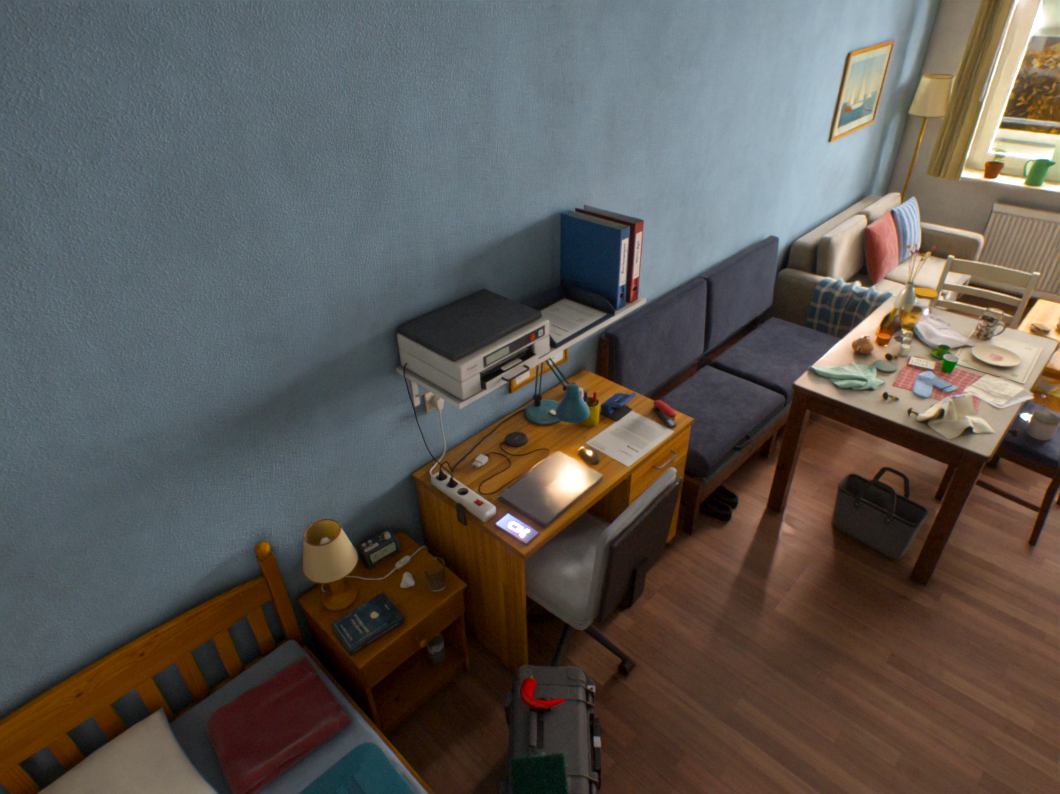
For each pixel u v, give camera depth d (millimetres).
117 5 1320
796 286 4159
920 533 3115
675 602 2834
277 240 1749
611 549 1968
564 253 2572
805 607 2791
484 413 2658
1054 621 2695
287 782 1844
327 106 1709
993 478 3413
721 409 3272
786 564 2987
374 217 1938
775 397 3339
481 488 2382
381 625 2133
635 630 2725
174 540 1864
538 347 2203
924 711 2400
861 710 2411
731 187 3431
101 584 1757
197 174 1545
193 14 1419
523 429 2668
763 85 3273
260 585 2084
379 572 2356
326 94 1696
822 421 3865
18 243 1349
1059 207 4604
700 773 2246
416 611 2211
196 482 1845
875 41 4049
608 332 2982
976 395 2757
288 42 1581
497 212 2290
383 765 1660
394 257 2045
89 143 1372
